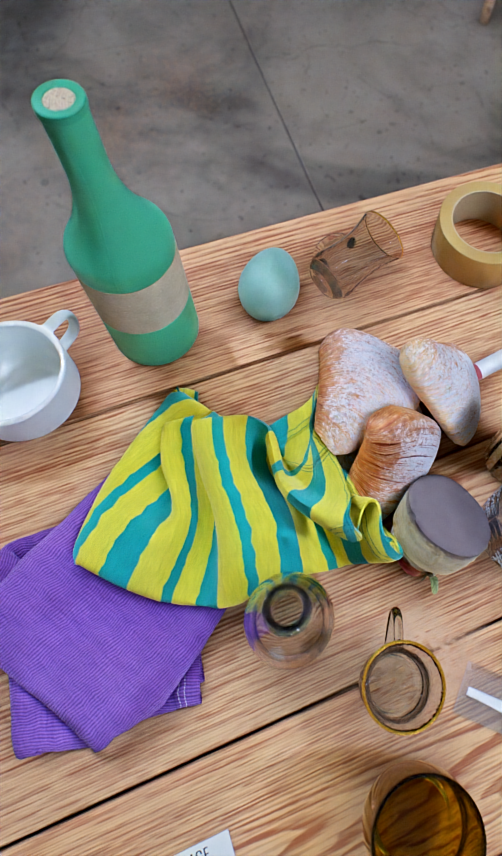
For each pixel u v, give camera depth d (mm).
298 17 2042
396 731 450
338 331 595
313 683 536
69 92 387
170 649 518
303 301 680
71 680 491
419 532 521
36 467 584
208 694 526
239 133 1831
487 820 510
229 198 1738
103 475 587
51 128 386
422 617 566
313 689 534
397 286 699
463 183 766
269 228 713
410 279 704
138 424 609
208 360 643
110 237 470
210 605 526
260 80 1919
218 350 648
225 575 520
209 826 490
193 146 1796
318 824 498
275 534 534
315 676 539
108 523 534
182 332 606
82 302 655
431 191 756
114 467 565
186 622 533
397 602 569
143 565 530
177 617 536
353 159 1834
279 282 623
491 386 662
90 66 1876
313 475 555
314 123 1873
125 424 608
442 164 1858
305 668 540
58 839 478
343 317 677
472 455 630
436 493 557
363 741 523
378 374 568
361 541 540
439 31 2080
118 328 563
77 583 530
